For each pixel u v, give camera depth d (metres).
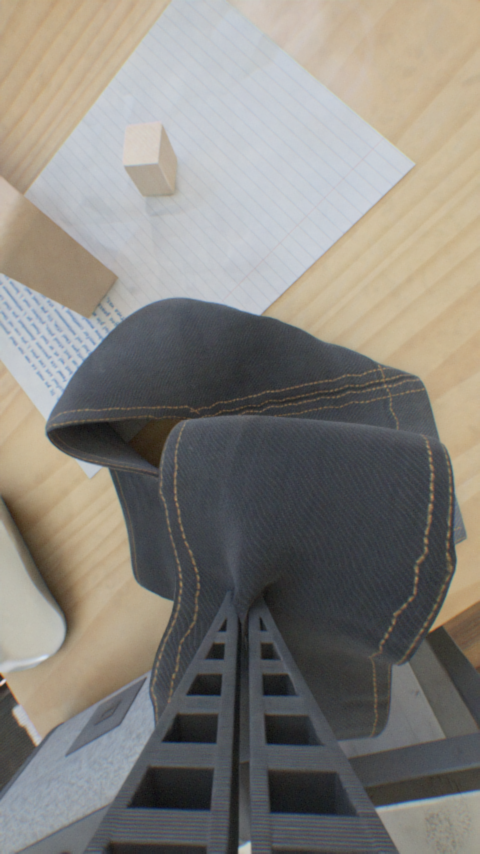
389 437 0.092
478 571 0.163
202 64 0.197
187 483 0.108
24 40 0.230
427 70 0.168
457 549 0.165
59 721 0.224
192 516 0.106
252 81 0.190
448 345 0.166
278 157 0.186
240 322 0.172
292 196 0.184
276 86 0.186
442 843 0.219
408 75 0.170
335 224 0.179
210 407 0.176
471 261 0.164
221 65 0.194
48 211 0.225
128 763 0.135
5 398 0.235
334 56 0.179
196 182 0.198
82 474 0.219
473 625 0.681
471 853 0.215
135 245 0.208
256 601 0.090
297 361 0.169
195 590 0.100
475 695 0.271
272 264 0.187
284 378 0.174
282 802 0.051
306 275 0.183
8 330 0.233
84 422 0.132
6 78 0.234
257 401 0.181
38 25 0.227
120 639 0.213
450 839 0.217
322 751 0.051
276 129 0.186
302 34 0.184
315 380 0.168
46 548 0.227
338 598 0.085
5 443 0.235
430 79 0.168
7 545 0.230
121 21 0.211
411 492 0.081
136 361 0.157
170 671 0.096
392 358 0.172
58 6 0.223
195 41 0.198
